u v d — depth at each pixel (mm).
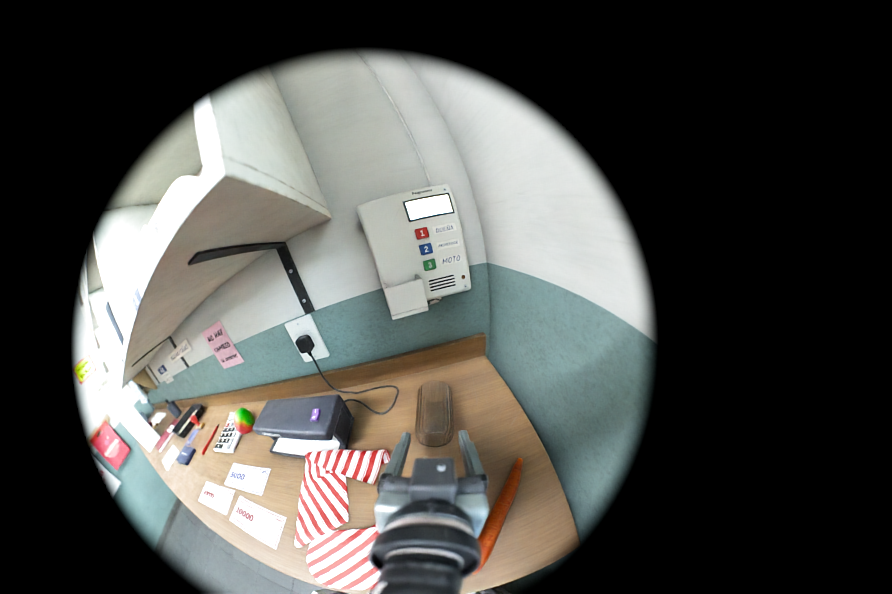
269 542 163
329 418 282
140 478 552
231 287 366
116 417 550
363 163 225
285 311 392
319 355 436
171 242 75
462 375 366
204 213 77
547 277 146
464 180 218
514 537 90
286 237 281
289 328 404
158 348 501
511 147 87
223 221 106
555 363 162
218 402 615
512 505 127
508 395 273
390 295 275
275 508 225
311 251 320
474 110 82
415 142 190
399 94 124
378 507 96
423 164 209
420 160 207
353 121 172
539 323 187
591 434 84
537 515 95
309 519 198
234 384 555
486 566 76
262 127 80
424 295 270
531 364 224
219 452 379
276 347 447
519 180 113
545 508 95
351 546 154
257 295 375
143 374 660
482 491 86
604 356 75
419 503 83
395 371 431
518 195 131
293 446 335
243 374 519
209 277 234
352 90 123
